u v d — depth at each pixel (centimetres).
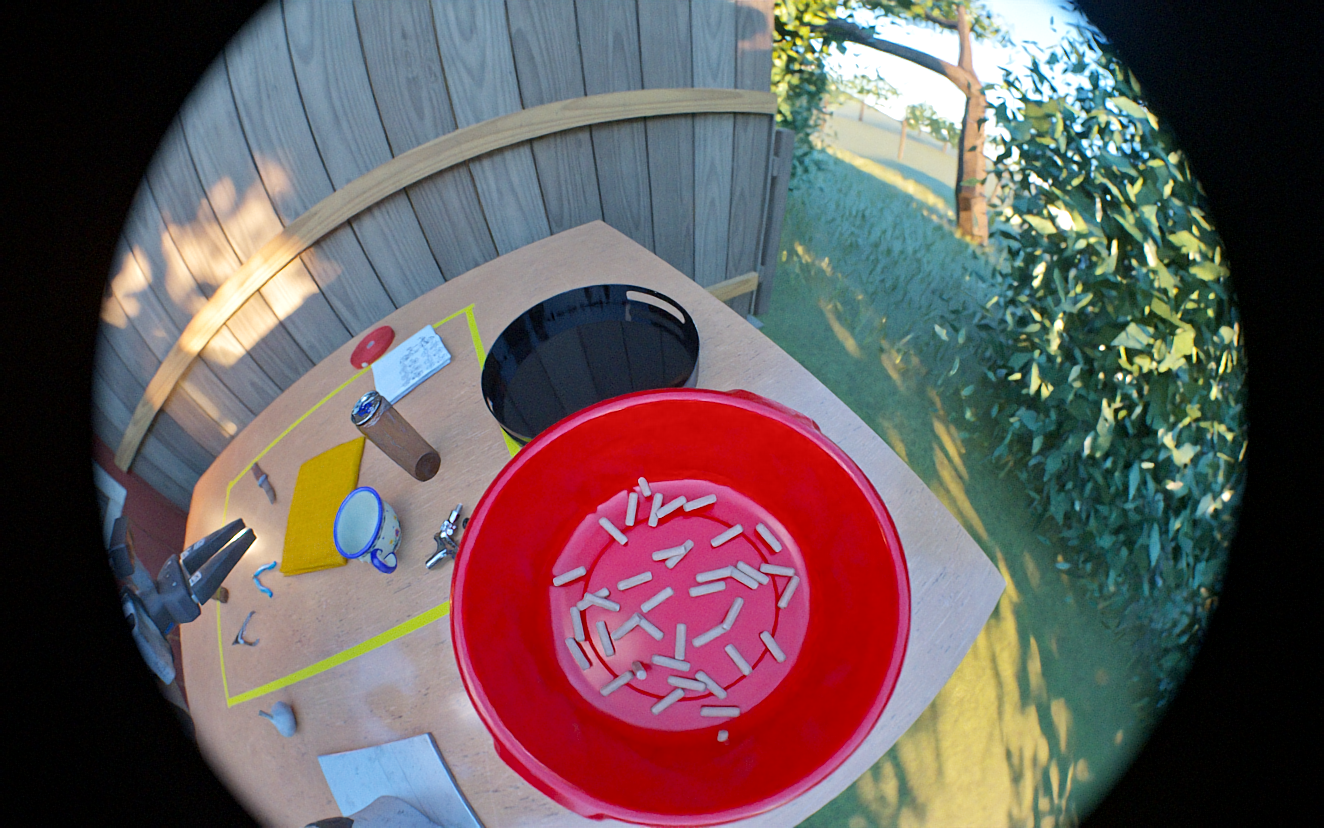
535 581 33.1
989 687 67.9
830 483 29.9
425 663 28.2
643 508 40.9
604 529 39.4
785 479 35.1
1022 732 47.5
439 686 26.7
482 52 44.6
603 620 32.8
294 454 46.9
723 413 33.7
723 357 55.8
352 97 33.1
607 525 37.8
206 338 34.2
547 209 91.2
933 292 215.6
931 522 36.8
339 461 44.5
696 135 95.0
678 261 135.2
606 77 66.6
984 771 43.9
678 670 29.4
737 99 85.7
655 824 11.9
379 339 64.6
